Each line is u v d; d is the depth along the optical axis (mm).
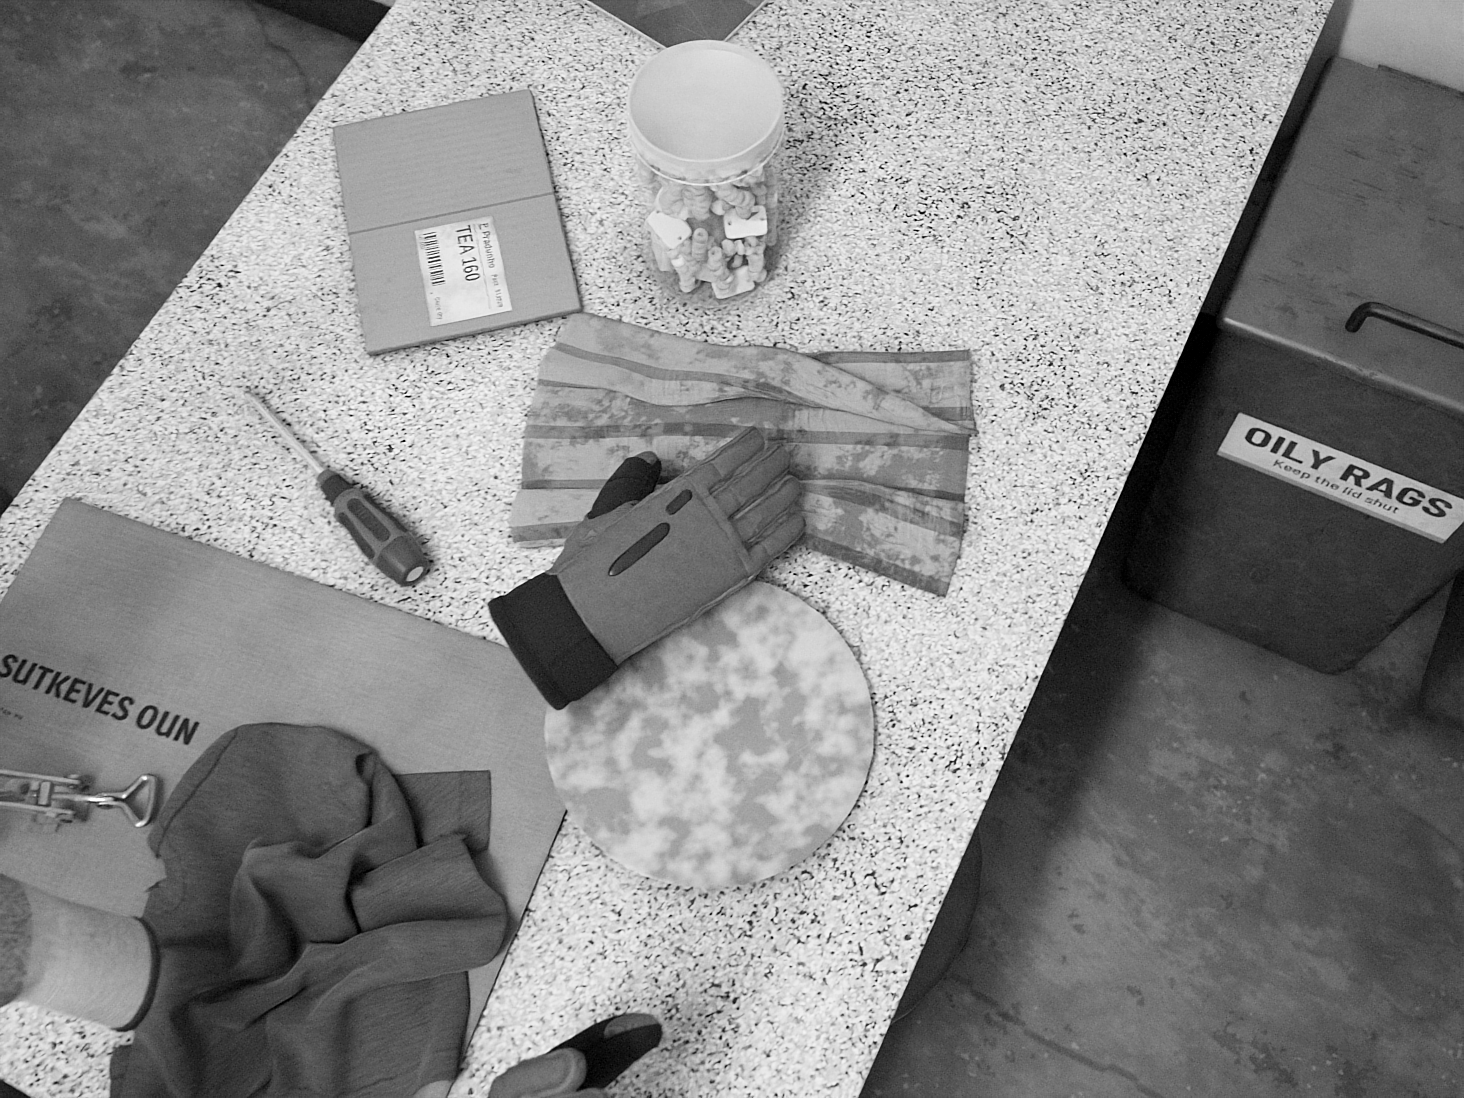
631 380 1124
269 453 1119
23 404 2005
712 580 990
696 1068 931
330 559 1082
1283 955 1674
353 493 1071
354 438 1123
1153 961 1674
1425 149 1388
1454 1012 1645
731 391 1112
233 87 2226
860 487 1075
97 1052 943
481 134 1230
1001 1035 1644
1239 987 1660
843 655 1030
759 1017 943
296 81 2228
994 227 1191
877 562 1069
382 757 1014
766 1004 946
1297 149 1391
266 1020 940
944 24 1279
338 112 1253
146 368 1152
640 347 1147
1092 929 1690
